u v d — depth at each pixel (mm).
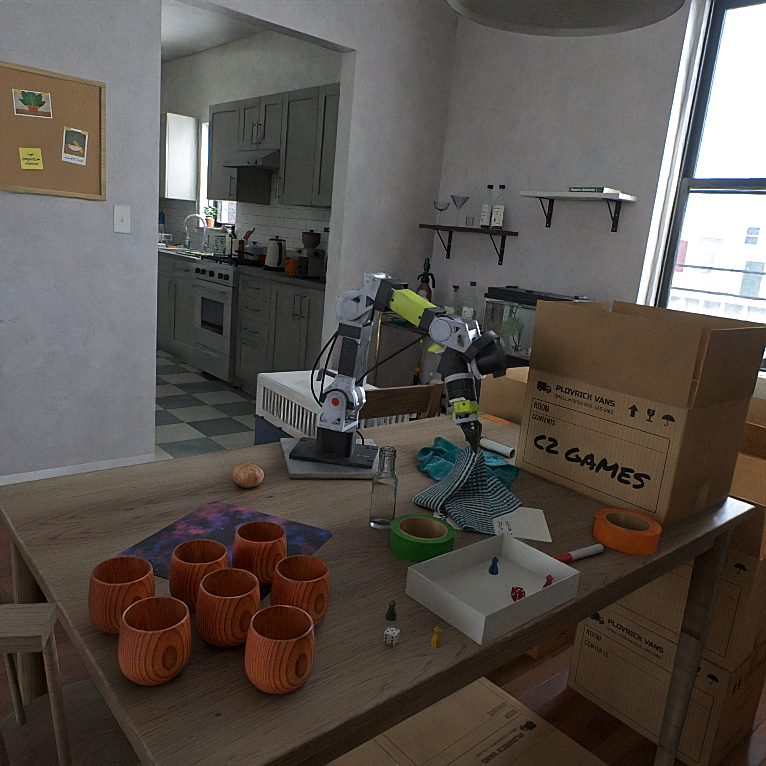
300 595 796
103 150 2674
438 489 1244
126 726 656
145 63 2718
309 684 728
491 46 3581
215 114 5356
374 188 3637
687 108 2910
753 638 1630
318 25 3187
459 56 3758
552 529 1191
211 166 5472
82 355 2825
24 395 2711
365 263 3719
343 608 880
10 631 631
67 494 1143
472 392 1258
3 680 1729
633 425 1274
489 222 3579
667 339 1202
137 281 2905
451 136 3851
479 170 3712
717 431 1307
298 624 744
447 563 979
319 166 4322
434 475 1389
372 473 1349
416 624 859
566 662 2032
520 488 1377
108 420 2965
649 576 1218
